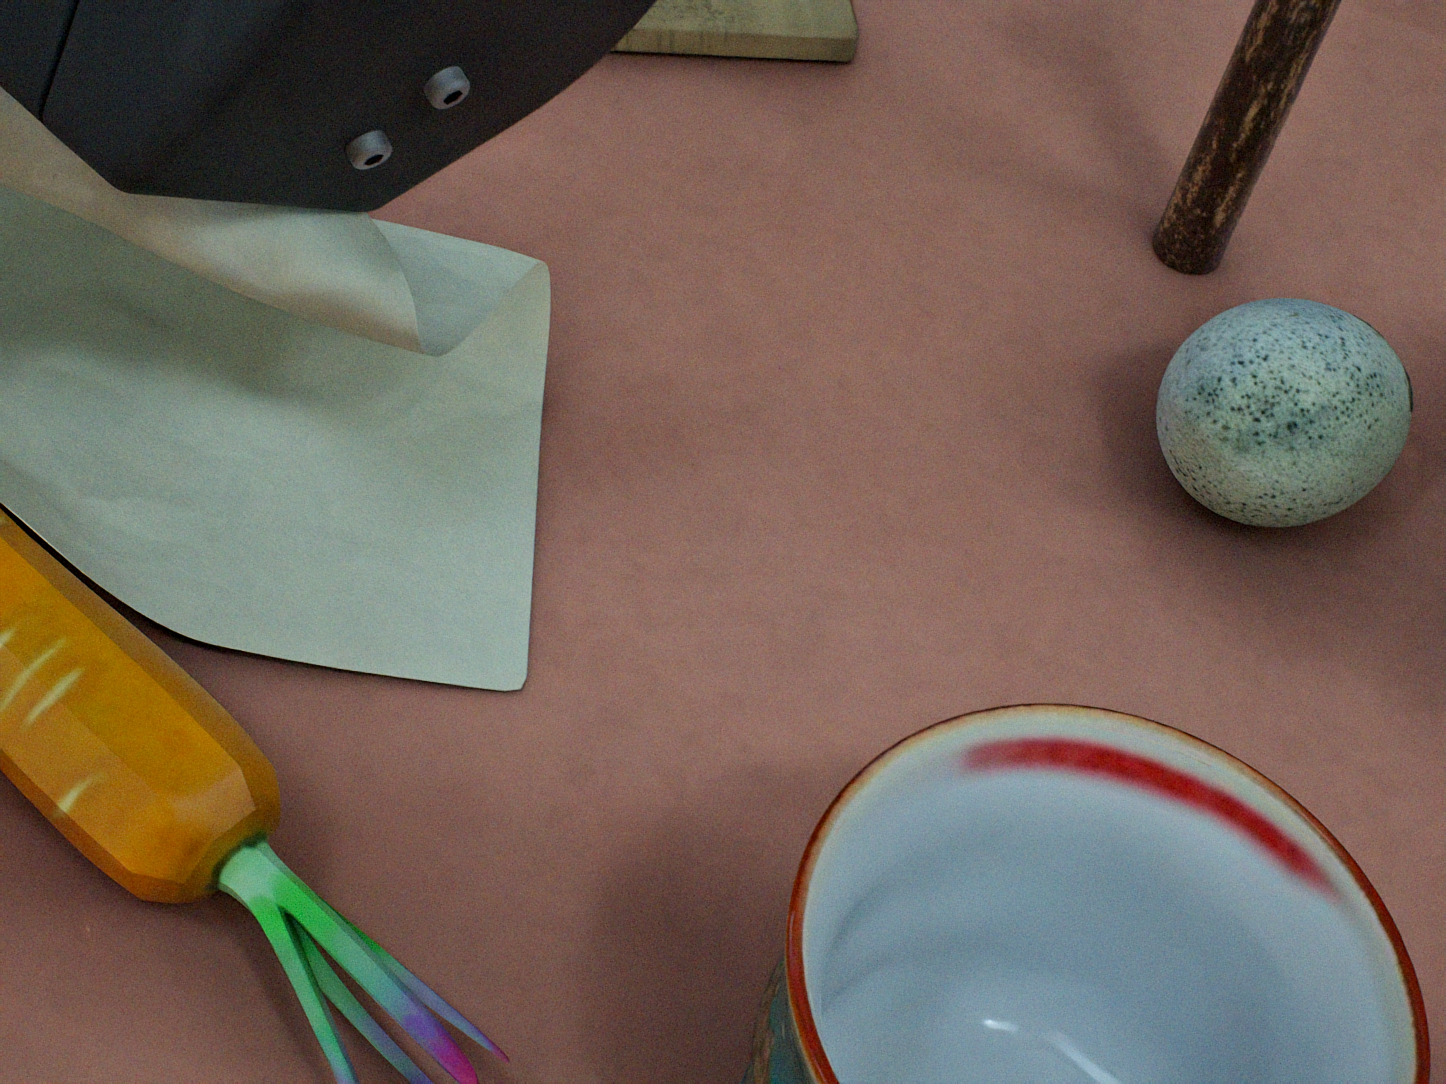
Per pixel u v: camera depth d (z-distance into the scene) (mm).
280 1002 379
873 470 469
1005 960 388
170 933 383
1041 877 374
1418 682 464
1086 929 380
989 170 529
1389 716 457
